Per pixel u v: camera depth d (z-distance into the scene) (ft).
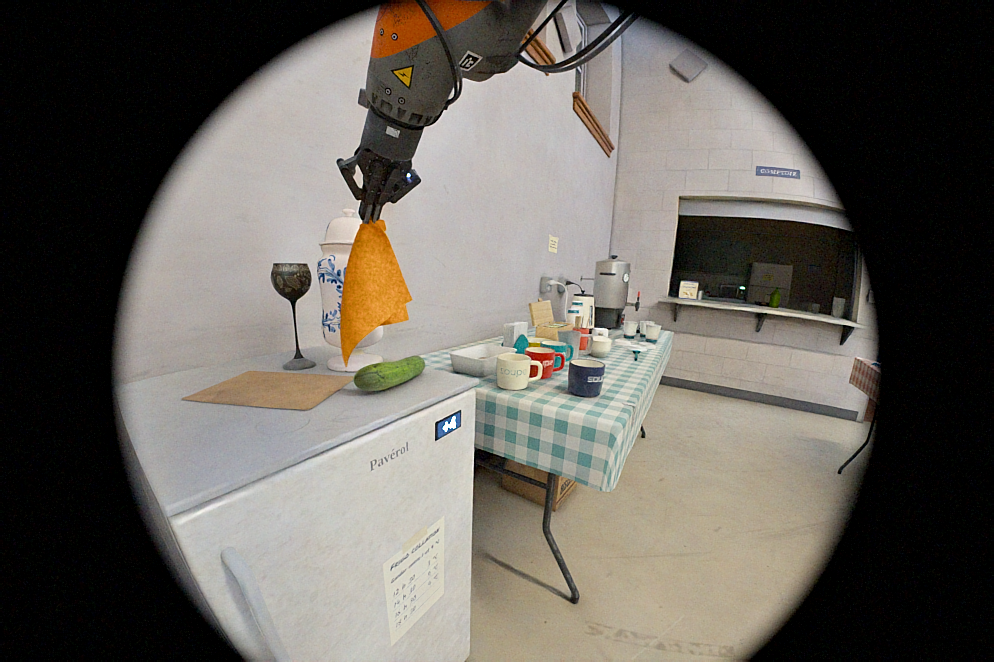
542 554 4.158
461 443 2.035
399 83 1.090
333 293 1.951
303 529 1.183
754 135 8.549
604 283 6.725
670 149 9.927
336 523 1.316
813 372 9.149
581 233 8.849
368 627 1.567
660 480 5.858
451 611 2.310
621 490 5.553
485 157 4.719
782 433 7.862
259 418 1.365
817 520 4.552
